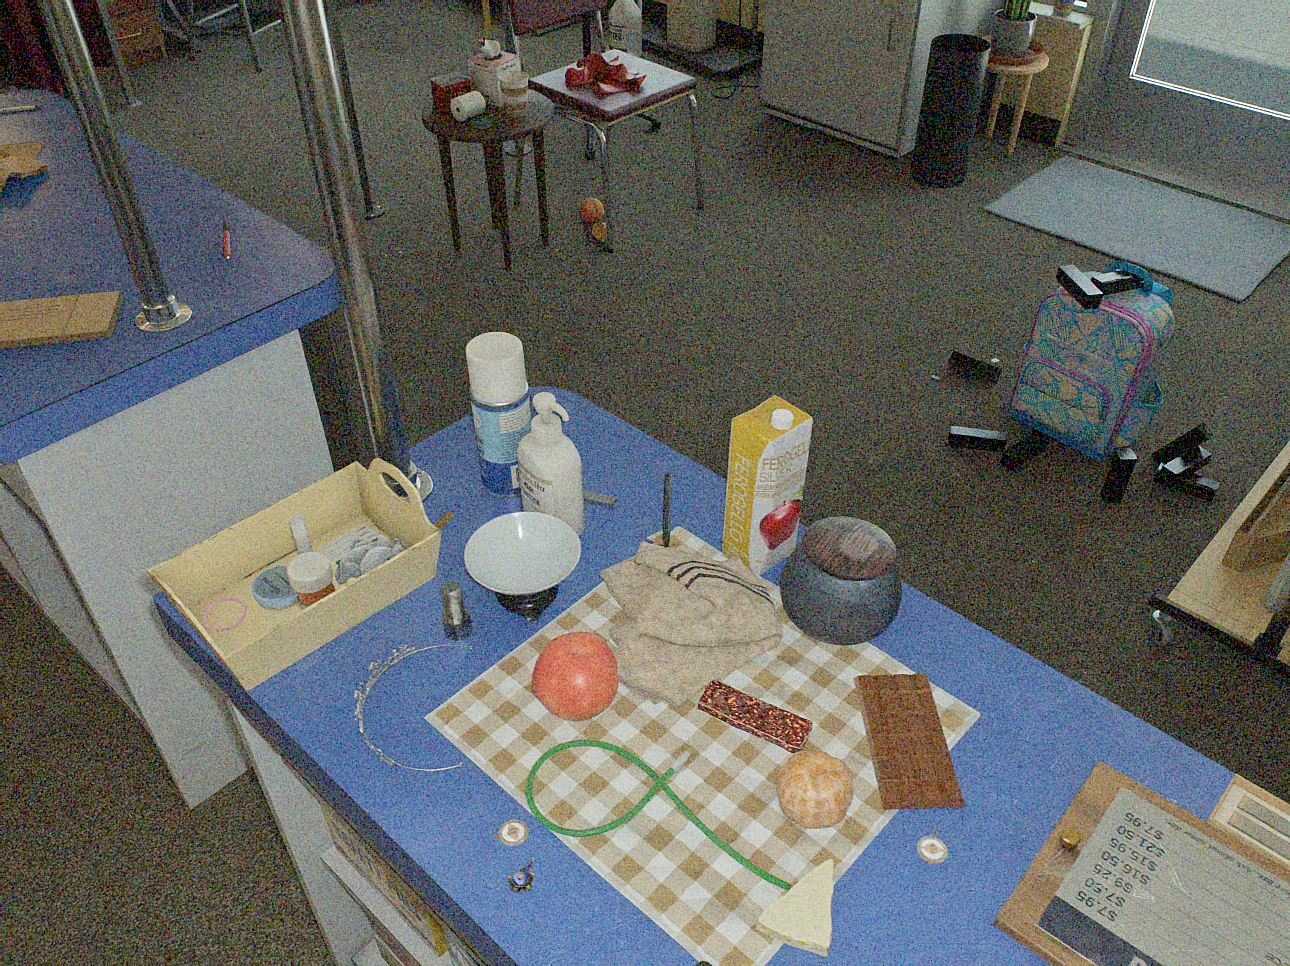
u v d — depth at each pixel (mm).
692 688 1063
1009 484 2720
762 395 3003
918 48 3833
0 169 1904
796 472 1126
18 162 1948
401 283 3457
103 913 1876
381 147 4227
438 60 4928
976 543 2561
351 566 1151
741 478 1122
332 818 1451
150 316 1573
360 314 1129
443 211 3825
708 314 3316
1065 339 2691
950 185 3949
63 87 4676
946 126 3805
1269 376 3067
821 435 2869
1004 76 4089
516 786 999
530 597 1140
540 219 3585
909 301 3371
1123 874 914
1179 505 2660
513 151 4179
